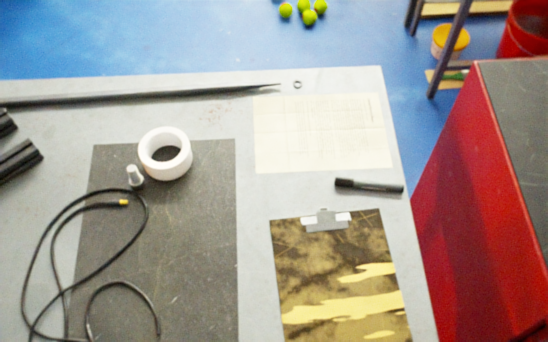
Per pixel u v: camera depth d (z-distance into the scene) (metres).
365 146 1.180
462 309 1.242
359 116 1.223
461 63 2.108
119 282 1.010
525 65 1.104
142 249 1.052
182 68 2.366
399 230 1.073
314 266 1.030
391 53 2.408
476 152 1.123
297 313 0.982
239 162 1.159
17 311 0.989
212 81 1.280
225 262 1.037
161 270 1.029
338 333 0.963
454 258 1.279
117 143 1.186
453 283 1.293
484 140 1.080
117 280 1.013
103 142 1.188
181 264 1.036
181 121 1.218
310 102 1.245
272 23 2.511
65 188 1.127
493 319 1.075
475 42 2.442
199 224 1.080
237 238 1.065
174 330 0.969
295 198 1.112
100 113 1.231
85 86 1.274
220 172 1.145
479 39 2.452
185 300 0.998
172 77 1.288
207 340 0.959
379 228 1.072
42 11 2.560
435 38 2.324
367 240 1.058
